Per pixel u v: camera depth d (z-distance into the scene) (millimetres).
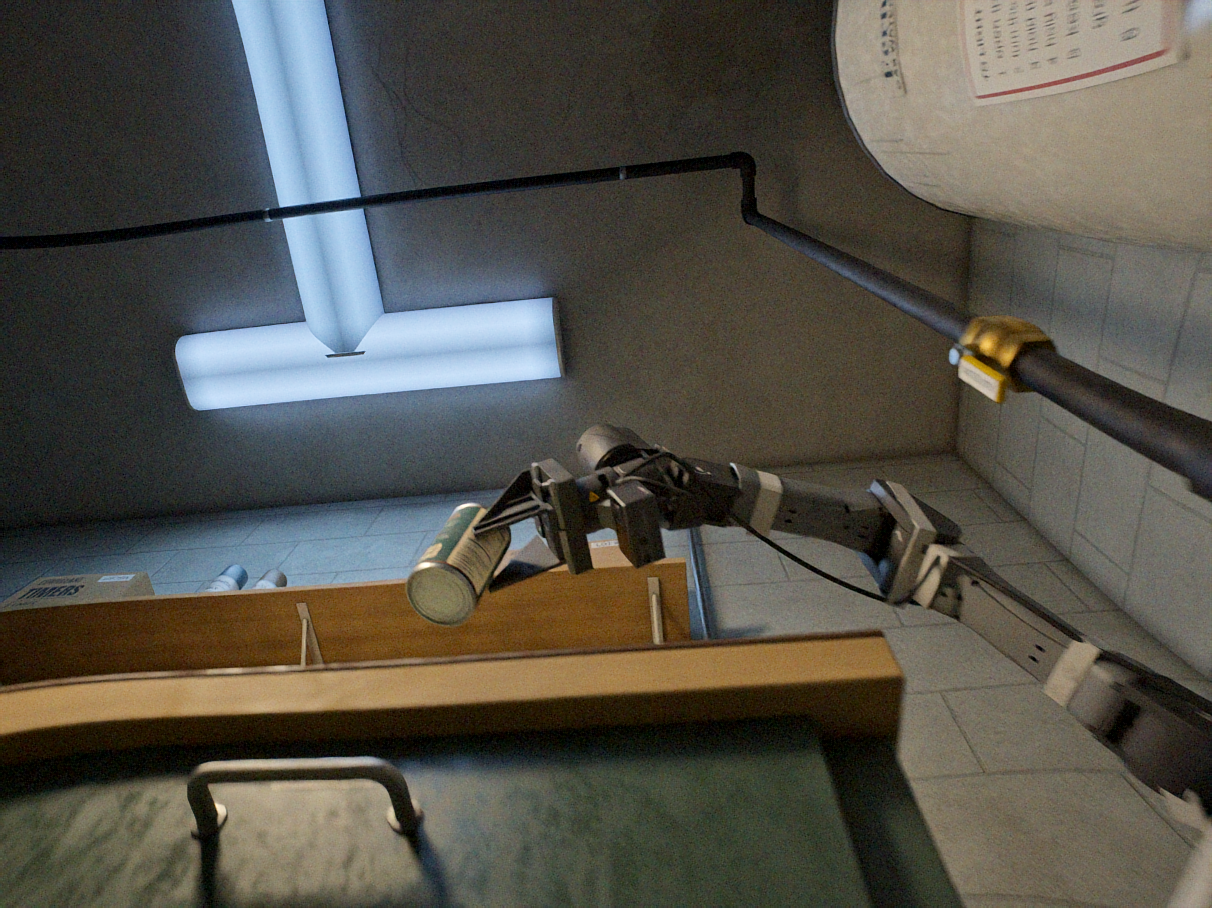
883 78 952
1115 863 1028
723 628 1607
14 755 442
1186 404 1296
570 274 2166
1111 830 1069
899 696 403
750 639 442
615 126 2015
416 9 1924
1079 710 610
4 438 2434
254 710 429
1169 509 1356
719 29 1916
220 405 2285
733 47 1931
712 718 413
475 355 2177
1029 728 1246
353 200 1965
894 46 885
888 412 2284
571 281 2173
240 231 2155
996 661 1412
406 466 2415
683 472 763
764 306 2179
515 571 704
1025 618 661
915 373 2235
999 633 679
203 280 2213
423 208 2114
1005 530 1854
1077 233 822
